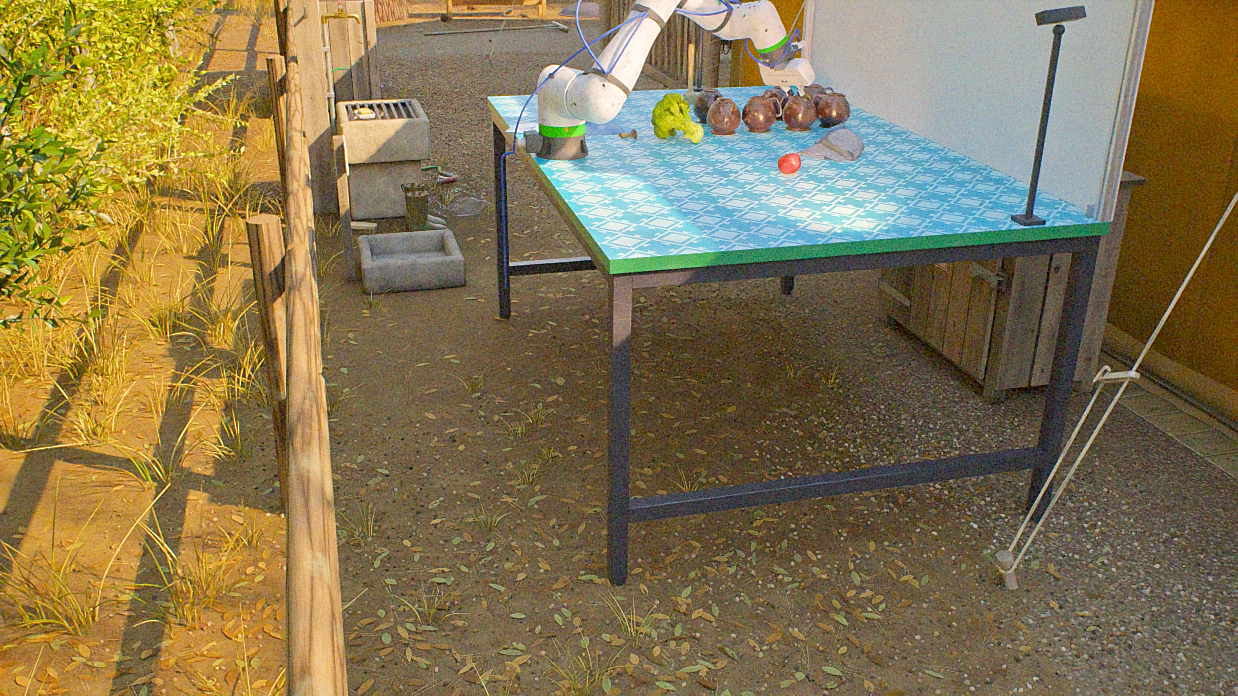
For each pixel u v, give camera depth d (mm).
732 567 2805
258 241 2724
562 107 3063
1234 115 3441
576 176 3003
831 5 4031
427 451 3348
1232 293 3523
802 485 2758
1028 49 2919
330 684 1305
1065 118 2798
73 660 2455
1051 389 2873
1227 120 3468
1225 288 3548
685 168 3095
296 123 4069
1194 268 2505
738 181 2973
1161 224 3789
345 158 4420
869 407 3638
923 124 3478
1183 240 3699
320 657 1335
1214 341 3616
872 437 3453
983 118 3153
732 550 2877
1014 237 2616
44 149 3187
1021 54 2951
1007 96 3030
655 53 8685
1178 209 3707
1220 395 3611
